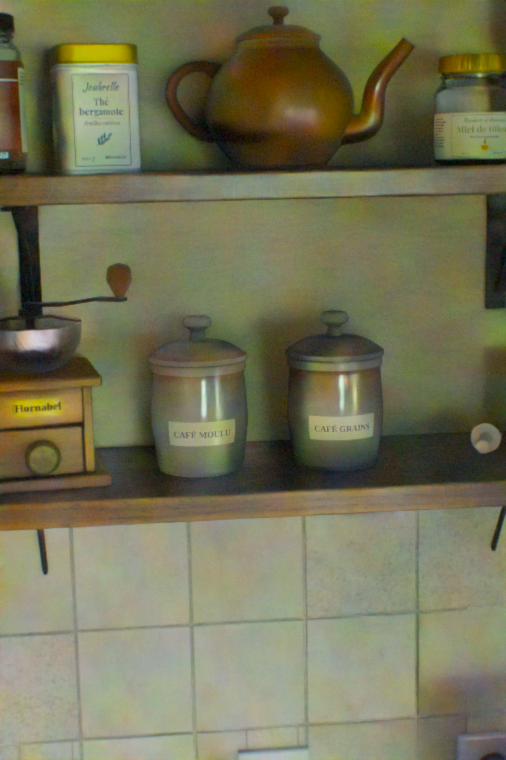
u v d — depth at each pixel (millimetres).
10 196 1137
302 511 1217
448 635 1483
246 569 1442
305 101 1196
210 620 1449
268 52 1213
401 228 1403
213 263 1388
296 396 1287
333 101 1212
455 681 1494
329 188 1166
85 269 1374
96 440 1409
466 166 1192
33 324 1261
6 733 1446
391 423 1441
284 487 1226
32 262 1360
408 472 1273
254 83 1198
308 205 1388
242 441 1288
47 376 1228
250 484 1240
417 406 1441
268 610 1454
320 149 1230
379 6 1359
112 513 1198
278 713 1477
